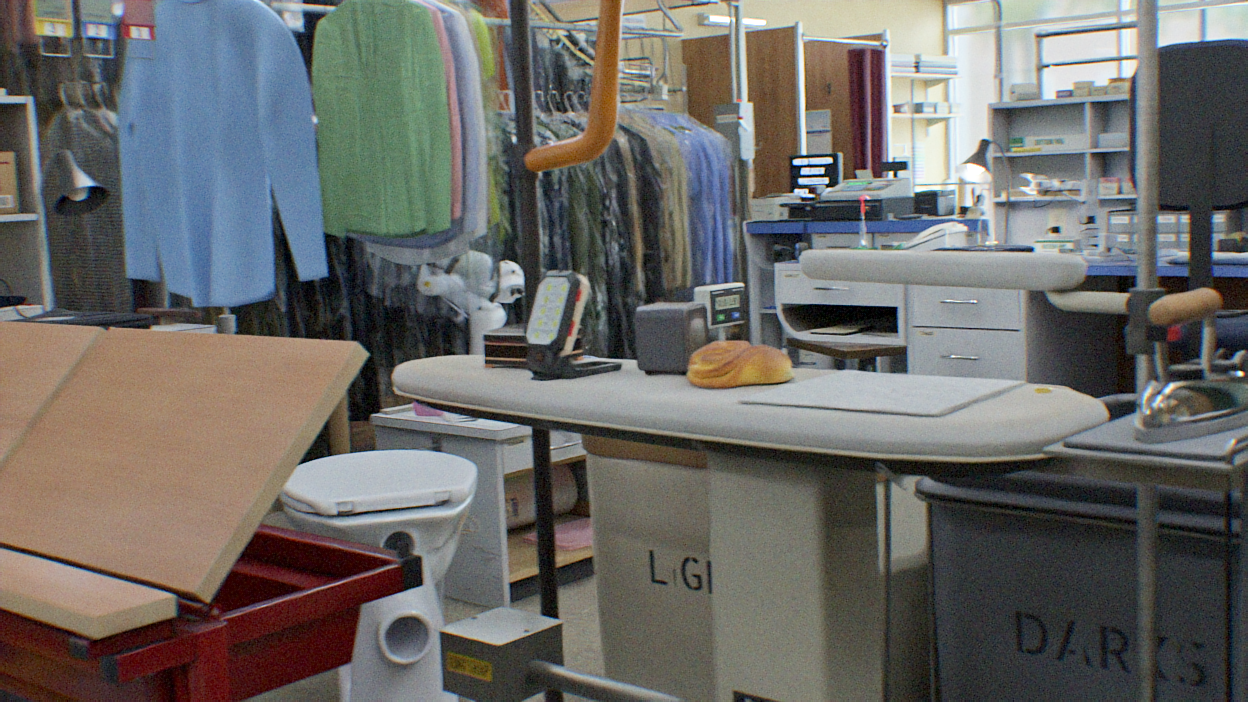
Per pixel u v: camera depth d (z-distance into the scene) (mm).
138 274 3670
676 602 2524
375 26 3974
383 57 3976
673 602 2528
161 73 3528
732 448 1780
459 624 2328
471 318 4453
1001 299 4818
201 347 2197
